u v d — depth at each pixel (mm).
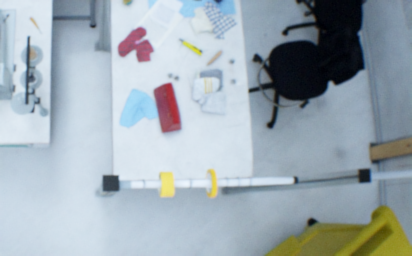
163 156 2825
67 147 3599
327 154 3583
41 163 3576
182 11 3004
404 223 3122
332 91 3685
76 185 3543
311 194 3521
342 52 2768
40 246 3453
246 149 2832
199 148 2834
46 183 3546
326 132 3618
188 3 3015
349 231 2694
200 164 2815
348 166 3562
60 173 3561
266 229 3471
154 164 2816
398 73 3260
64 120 3640
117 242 3459
